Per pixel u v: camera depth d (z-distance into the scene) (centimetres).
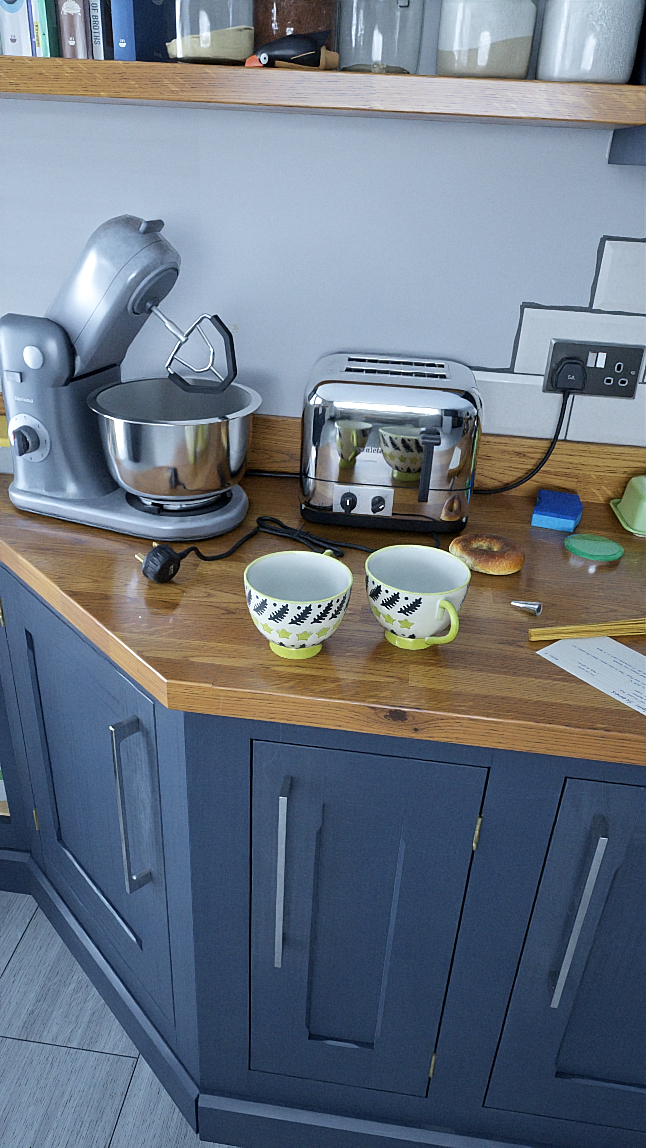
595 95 91.5
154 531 110.8
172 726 92.0
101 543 111.1
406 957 103.1
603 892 93.5
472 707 82.1
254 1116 121.4
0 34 97.6
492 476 133.7
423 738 83.0
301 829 94.8
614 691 85.7
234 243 123.3
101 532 114.2
